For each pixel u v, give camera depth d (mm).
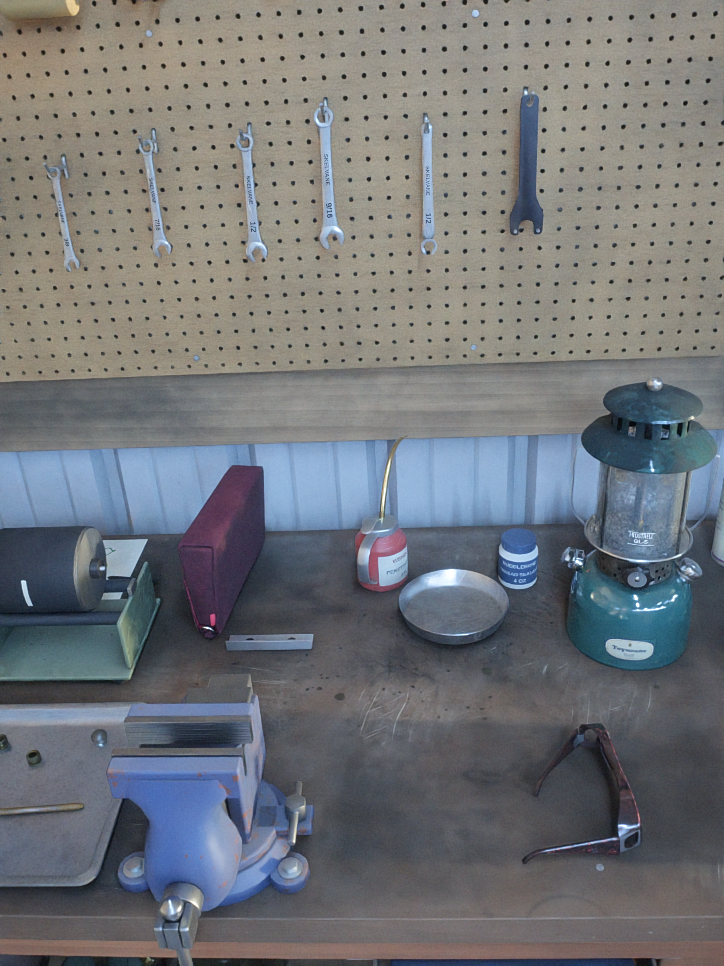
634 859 845
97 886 851
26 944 912
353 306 1225
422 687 1082
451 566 1314
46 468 1438
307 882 844
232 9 1052
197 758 731
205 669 1134
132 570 1347
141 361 1277
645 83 1093
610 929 800
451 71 1076
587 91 1081
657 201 1141
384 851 871
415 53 1068
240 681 949
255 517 1295
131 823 918
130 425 1352
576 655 1119
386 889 832
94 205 1171
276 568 1335
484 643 1150
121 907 829
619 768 891
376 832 892
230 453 1419
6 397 1336
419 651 1143
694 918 788
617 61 1063
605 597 1069
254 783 871
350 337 1247
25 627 1204
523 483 1439
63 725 1049
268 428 1345
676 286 1194
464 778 949
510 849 864
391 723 1029
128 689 1107
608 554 1044
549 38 1054
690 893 809
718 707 1021
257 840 848
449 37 1058
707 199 1137
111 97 1105
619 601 1059
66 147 1137
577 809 902
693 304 1205
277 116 1109
